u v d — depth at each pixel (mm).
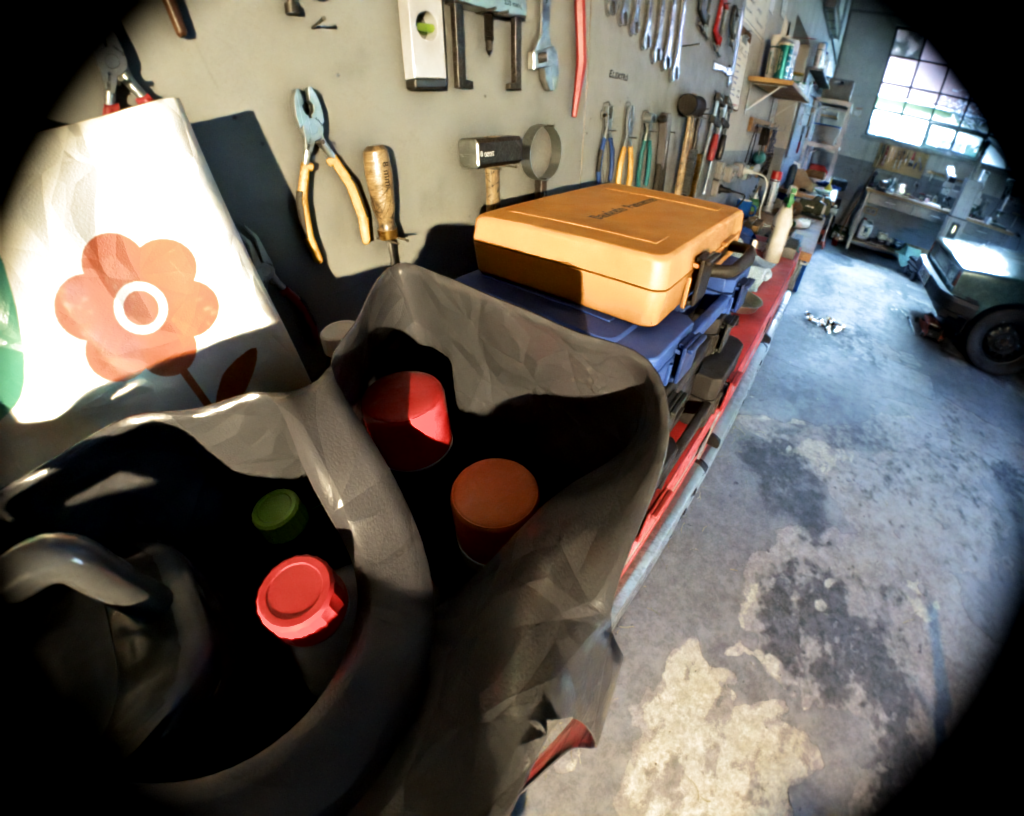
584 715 122
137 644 135
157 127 195
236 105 289
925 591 1157
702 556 1369
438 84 412
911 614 1102
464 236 587
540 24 487
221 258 254
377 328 291
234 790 101
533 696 120
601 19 580
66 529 167
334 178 396
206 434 194
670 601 1243
